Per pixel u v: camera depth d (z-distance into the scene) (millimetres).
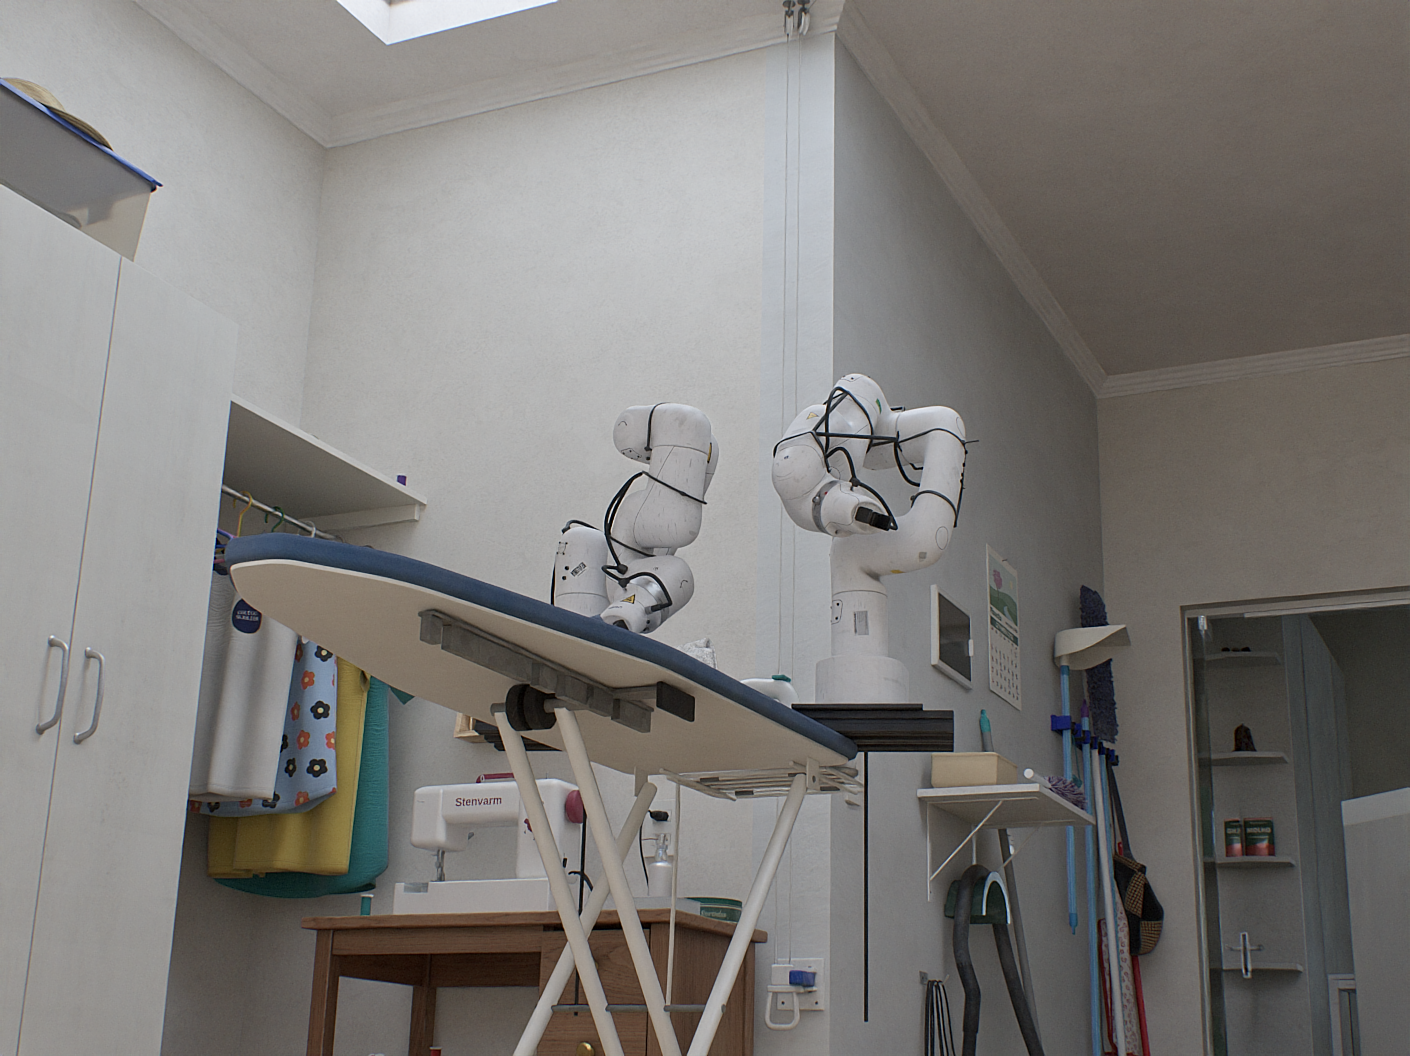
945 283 5158
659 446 2601
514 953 4107
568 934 2264
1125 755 6343
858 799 4091
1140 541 6533
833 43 4514
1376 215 5477
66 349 3466
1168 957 6095
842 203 4442
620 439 2671
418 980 4163
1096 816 5912
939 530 2612
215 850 4282
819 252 4363
